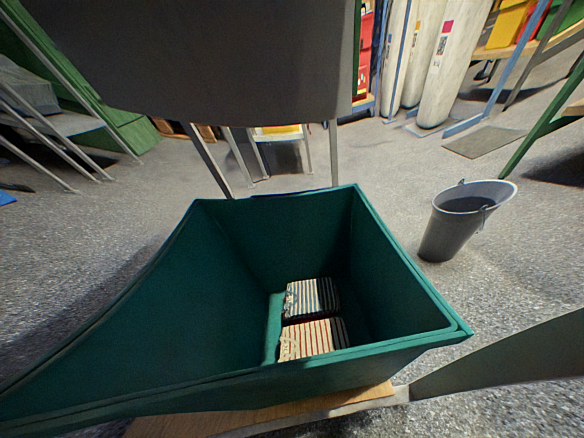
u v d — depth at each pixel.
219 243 0.382
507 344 0.161
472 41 1.884
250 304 0.447
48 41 1.877
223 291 0.348
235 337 0.351
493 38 2.205
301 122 0.570
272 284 0.556
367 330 0.457
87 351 0.172
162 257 0.251
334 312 0.476
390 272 0.258
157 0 0.478
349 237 0.469
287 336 0.388
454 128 1.921
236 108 0.547
